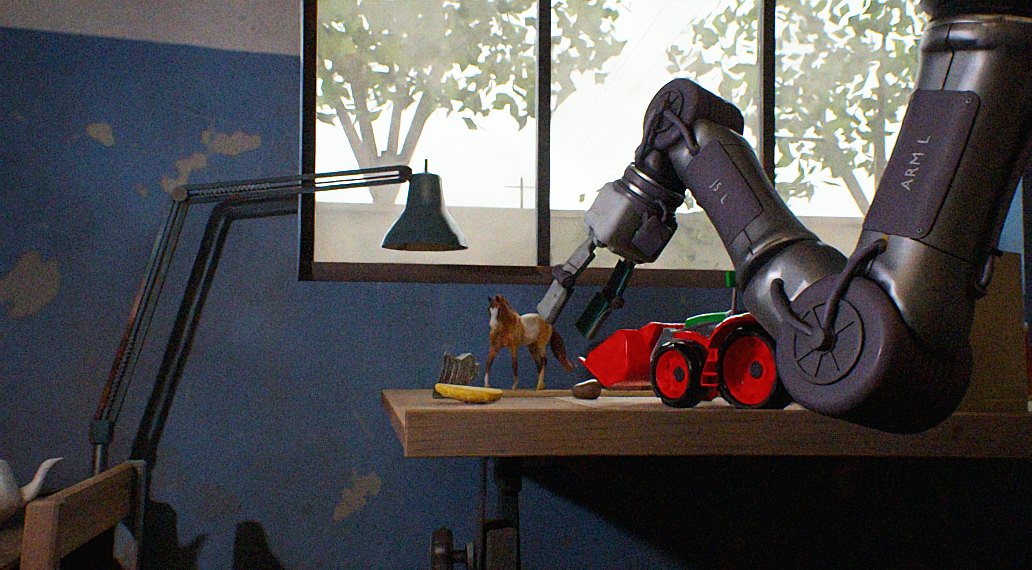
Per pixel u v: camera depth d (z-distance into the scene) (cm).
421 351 180.6
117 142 174.9
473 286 183.1
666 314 188.9
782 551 189.0
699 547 186.4
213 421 173.9
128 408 171.8
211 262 175.8
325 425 176.8
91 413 170.9
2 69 172.9
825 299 68.7
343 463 176.9
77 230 172.7
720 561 186.8
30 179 172.2
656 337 127.6
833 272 72.8
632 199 92.3
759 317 76.2
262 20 180.6
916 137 68.0
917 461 194.7
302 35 187.4
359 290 179.6
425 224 163.5
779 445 97.9
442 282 187.5
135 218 174.4
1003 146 65.7
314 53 190.6
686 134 87.6
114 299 172.8
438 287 182.0
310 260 187.5
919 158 67.3
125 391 159.3
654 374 122.4
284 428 175.7
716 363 111.9
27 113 173.0
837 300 67.9
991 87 65.1
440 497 179.2
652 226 88.1
